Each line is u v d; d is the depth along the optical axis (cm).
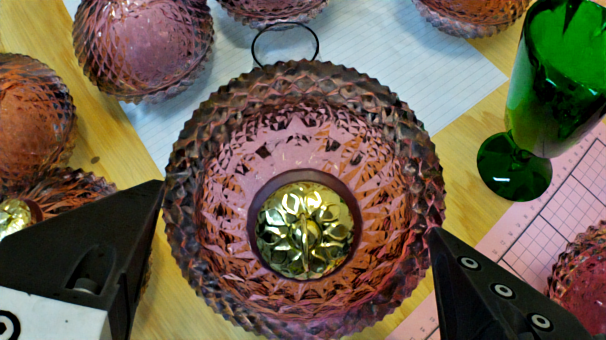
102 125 39.6
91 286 8.8
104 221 11.2
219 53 42.2
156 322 31.7
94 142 38.8
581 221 32.8
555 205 33.6
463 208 34.3
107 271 9.8
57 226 10.4
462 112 38.0
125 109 40.1
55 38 45.1
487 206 34.3
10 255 8.9
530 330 11.0
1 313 7.4
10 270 8.5
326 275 14.2
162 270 33.5
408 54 41.0
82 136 39.2
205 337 31.2
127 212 11.9
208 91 40.3
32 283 8.4
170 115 39.5
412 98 38.9
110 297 8.7
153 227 13.5
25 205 22.7
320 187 13.0
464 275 13.0
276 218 12.8
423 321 30.5
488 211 34.1
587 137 36.0
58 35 45.2
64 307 7.9
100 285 9.5
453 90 39.0
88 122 39.8
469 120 37.7
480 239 33.2
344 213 13.0
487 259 14.2
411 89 39.3
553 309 12.0
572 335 10.8
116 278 9.3
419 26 42.5
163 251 34.1
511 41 41.4
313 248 12.8
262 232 12.9
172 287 32.9
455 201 34.6
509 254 32.2
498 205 34.3
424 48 41.3
